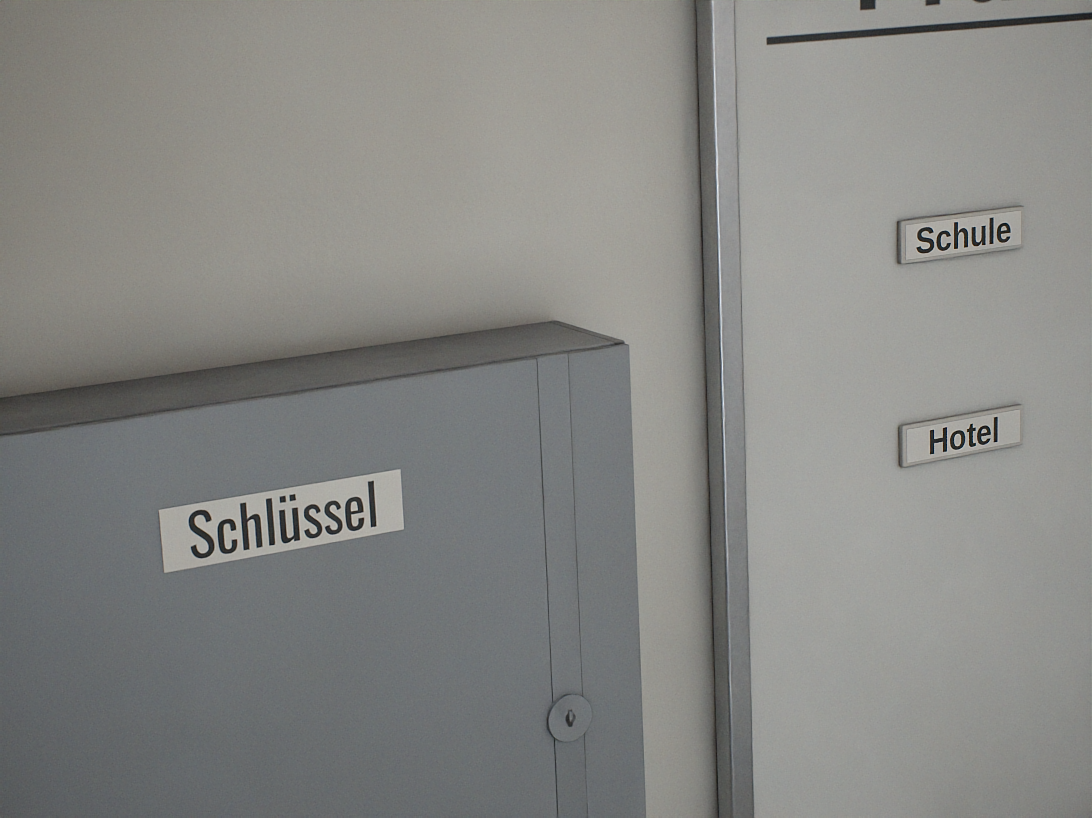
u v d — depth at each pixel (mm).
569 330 1106
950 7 1206
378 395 1008
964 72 1219
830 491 1227
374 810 1047
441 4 1075
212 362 1052
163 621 978
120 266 1022
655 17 1134
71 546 951
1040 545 1310
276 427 987
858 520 1240
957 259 1240
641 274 1158
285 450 991
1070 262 1281
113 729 976
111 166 1011
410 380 1015
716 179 1150
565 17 1109
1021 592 1309
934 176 1222
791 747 1247
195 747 996
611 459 1075
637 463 1179
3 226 992
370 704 1036
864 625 1256
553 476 1061
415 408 1018
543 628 1074
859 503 1239
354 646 1026
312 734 1024
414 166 1084
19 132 988
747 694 1221
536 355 1051
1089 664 1347
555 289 1135
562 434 1059
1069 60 1253
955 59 1214
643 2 1129
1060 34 1246
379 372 1023
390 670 1037
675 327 1175
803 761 1253
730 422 1182
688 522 1202
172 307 1038
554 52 1110
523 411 1046
